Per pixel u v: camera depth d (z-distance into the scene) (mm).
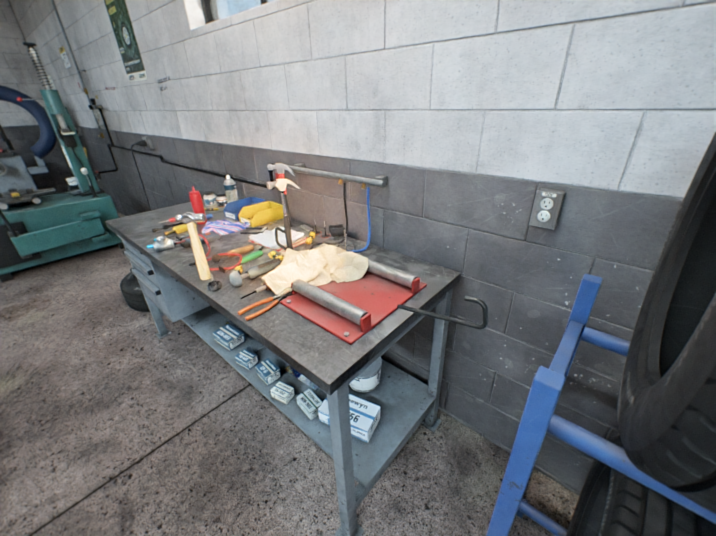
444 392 1590
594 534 1063
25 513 1279
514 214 1060
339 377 773
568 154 903
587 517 1027
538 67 877
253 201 1992
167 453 1488
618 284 938
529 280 1107
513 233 1085
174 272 1276
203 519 1248
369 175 1407
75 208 3247
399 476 1376
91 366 1999
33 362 2041
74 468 1435
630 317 948
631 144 809
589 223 930
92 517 1262
